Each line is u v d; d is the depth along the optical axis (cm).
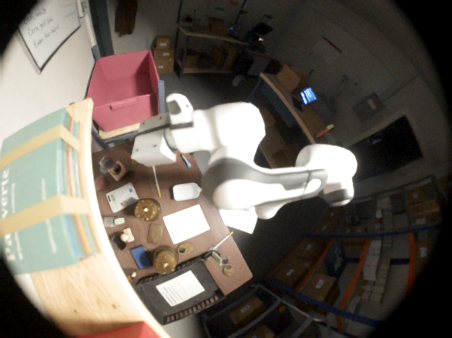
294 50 220.9
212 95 206.9
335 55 151.2
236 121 21.6
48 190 8.7
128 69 82.2
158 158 25.8
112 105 49.9
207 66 206.6
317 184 19.8
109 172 51.9
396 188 73.1
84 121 19.8
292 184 18.7
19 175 6.3
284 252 132.5
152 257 43.3
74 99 38.9
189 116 23.4
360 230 87.0
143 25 120.7
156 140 24.5
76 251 8.1
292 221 155.6
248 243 126.8
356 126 169.9
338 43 132.9
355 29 89.6
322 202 191.4
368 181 157.2
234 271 49.7
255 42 192.4
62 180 11.0
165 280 39.7
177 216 55.1
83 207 13.6
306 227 158.6
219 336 55.4
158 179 59.4
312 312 51.8
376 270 34.2
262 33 181.5
